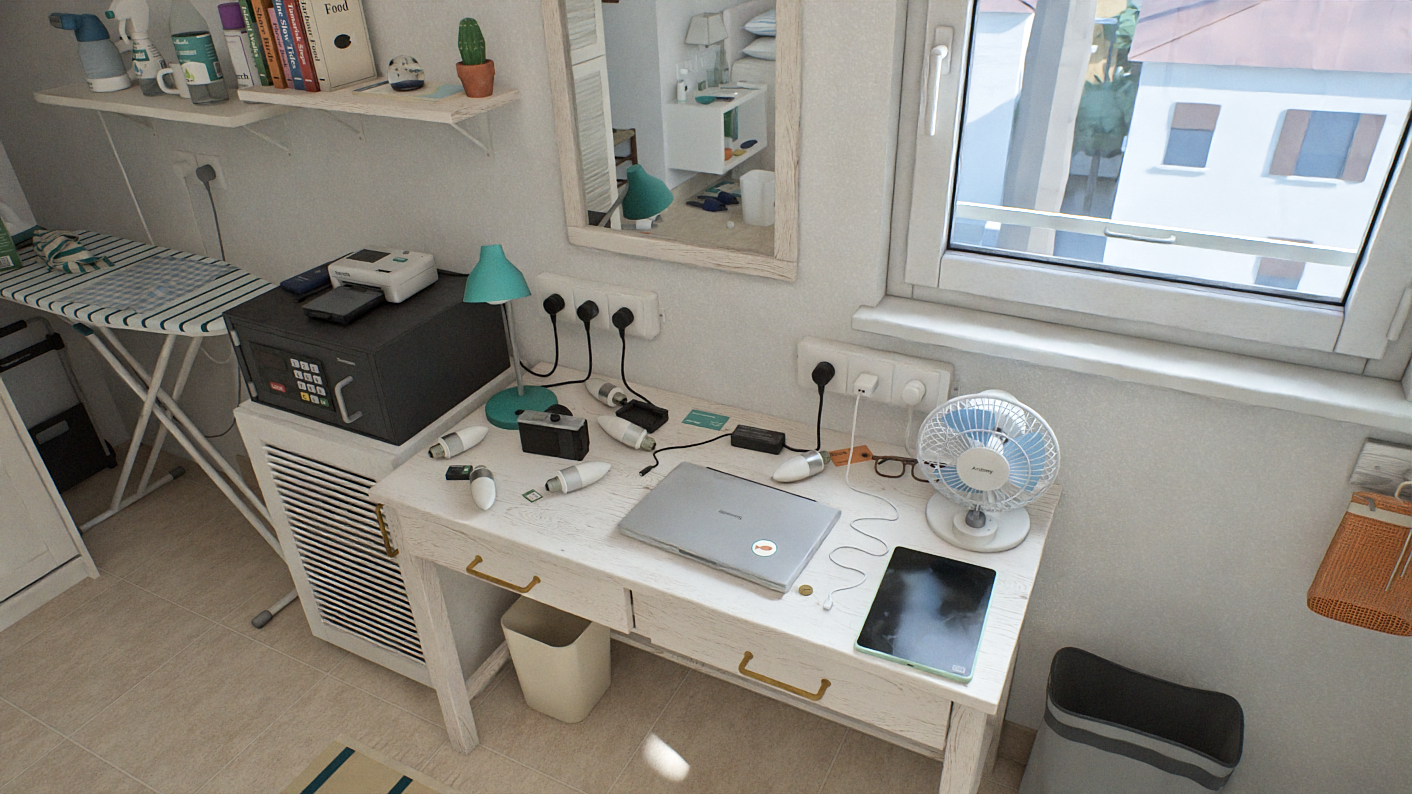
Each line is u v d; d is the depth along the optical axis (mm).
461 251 2053
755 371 1833
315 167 2142
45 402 2988
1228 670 1663
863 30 1418
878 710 1341
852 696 1353
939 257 1574
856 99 1475
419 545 1704
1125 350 1471
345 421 1779
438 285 1948
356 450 1808
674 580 1448
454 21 1763
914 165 1518
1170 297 1430
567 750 2070
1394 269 1274
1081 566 1701
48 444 2891
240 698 2230
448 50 1803
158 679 2291
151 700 2234
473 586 2098
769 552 1461
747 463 1718
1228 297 1398
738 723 2119
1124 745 1536
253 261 2429
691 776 2001
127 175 2506
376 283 1855
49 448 2896
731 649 1430
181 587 2583
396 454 1784
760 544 1479
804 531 1504
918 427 1719
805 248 1648
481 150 1886
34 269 2332
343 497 1916
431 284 1954
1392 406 1303
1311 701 1616
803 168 1575
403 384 1776
